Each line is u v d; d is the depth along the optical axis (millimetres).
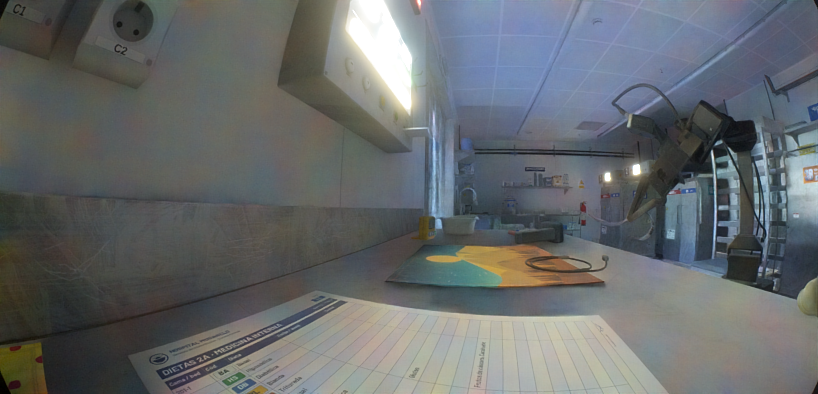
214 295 204
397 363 137
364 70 443
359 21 403
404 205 1064
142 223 135
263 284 272
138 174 149
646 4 1099
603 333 144
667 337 111
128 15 88
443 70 2360
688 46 1280
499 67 2641
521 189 5657
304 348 144
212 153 239
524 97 3373
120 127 125
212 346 118
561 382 102
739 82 1240
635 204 304
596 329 153
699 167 2105
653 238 2941
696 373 63
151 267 140
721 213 1733
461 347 157
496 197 5793
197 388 76
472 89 3290
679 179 252
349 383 113
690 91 1978
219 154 249
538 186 5286
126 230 119
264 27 288
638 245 3016
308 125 427
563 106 3482
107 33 70
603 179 4644
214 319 159
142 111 145
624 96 2719
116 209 111
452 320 204
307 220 382
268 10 286
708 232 1798
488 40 2149
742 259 241
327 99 397
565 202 5374
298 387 102
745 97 1321
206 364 98
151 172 163
